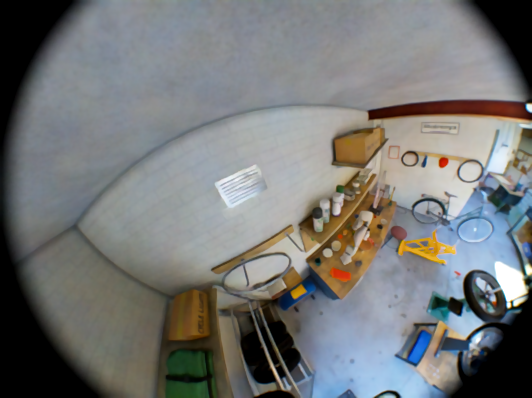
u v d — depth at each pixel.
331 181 0.789
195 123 0.261
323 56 0.115
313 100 0.418
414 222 1.100
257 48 0.085
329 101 0.463
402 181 1.436
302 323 0.747
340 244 1.011
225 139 0.369
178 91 0.105
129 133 0.096
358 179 0.859
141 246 0.259
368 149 0.503
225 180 0.414
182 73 0.076
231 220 0.481
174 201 0.329
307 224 0.701
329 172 0.742
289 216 0.663
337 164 0.675
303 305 0.994
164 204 0.307
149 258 0.286
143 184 0.243
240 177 0.442
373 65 0.112
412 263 0.644
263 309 1.059
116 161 0.113
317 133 0.579
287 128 0.479
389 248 1.108
